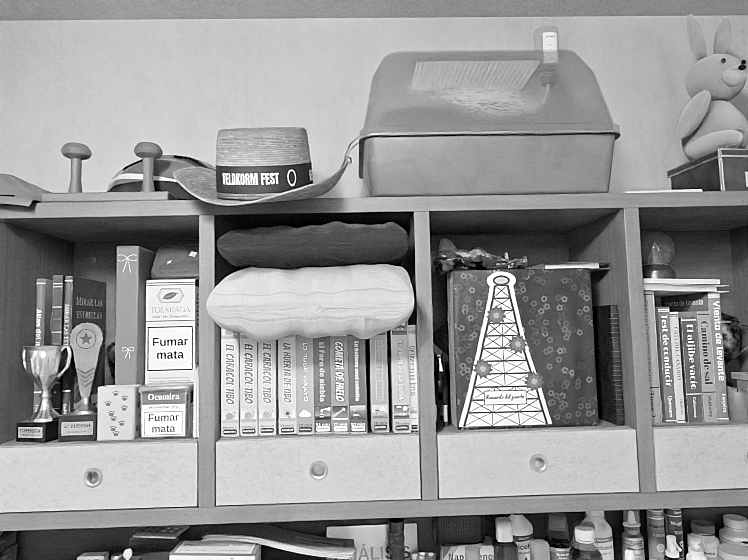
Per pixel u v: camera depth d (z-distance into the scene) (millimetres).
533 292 980
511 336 978
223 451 917
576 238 1179
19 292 1000
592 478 930
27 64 1235
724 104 1099
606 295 1043
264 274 873
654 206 970
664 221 1116
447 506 917
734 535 1116
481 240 1224
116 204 944
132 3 1188
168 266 1054
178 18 1249
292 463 918
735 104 1273
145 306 1036
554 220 1076
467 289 982
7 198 919
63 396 1028
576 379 971
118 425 946
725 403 990
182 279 1036
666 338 996
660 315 1000
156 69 1242
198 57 1247
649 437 937
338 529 1146
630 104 1266
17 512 905
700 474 935
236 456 917
